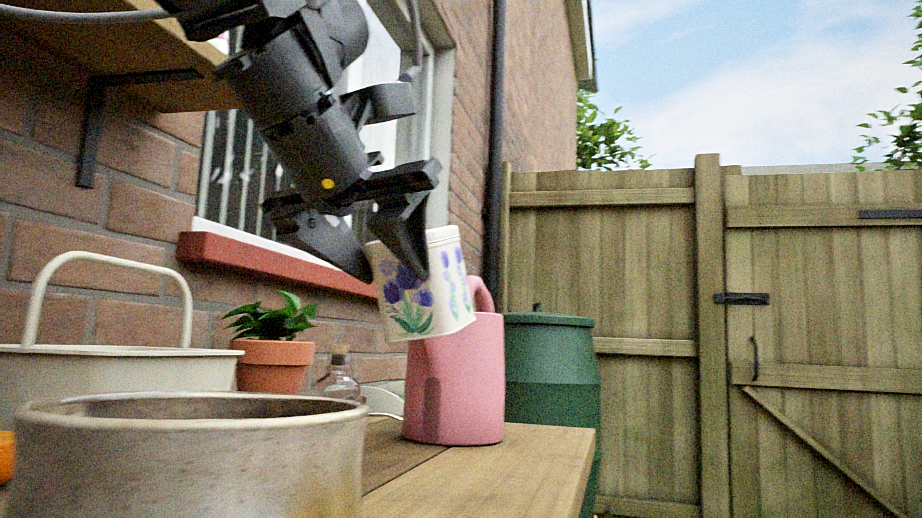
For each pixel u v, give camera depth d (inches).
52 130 27.11
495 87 114.60
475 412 25.92
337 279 50.18
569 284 112.19
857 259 99.05
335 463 6.05
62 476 5.15
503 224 113.67
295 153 16.50
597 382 90.80
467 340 26.31
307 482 5.72
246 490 5.33
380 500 16.36
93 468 5.08
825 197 101.56
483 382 26.27
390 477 19.41
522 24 158.42
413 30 20.35
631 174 112.52
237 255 37.04
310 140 16.36
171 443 5.12
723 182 106.26
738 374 99.89
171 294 34.29
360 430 6.54
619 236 111.23
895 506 92.89
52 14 16.45
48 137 26.92
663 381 105.80
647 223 110.60
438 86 94.24
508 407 87.29
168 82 29.19
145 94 30.77
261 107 15.88
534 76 181.10
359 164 17.31
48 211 26.96
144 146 32.31
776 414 96.89
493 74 115.23
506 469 21.25
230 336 39.37
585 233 112.97
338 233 19.85
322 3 16.11
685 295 107.03
